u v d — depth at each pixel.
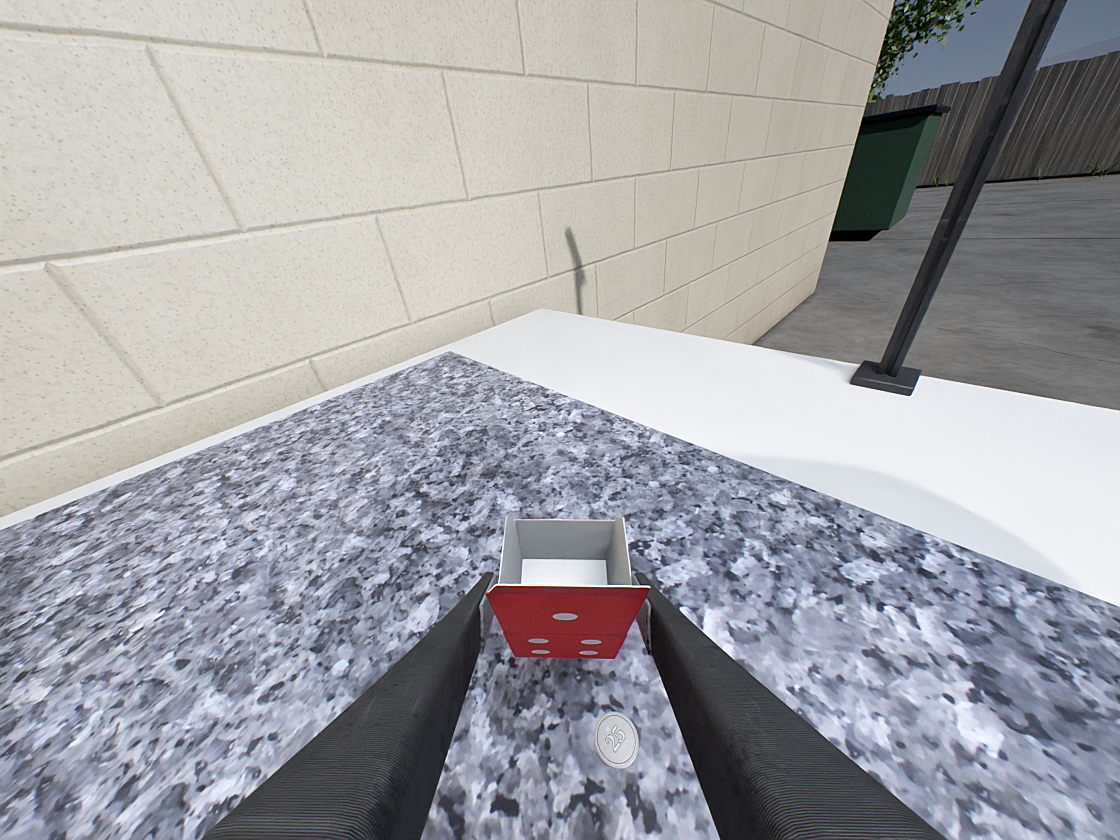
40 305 0.439
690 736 0.079
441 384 0.615
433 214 0.722
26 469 0.471
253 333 0.587
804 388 0.477
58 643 0.290
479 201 0.780
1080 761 0.174
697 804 0.177
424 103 0.651
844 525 0.297
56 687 0.261
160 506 0.423
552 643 0.160
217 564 0.339
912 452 0.358
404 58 0.610
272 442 0.517
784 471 0.356
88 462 0.507
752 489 0.340
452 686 0.084
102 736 0.231
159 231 0.485
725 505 0.328
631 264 1.219
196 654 0.269
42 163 0.410
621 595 0.110
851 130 2.408
